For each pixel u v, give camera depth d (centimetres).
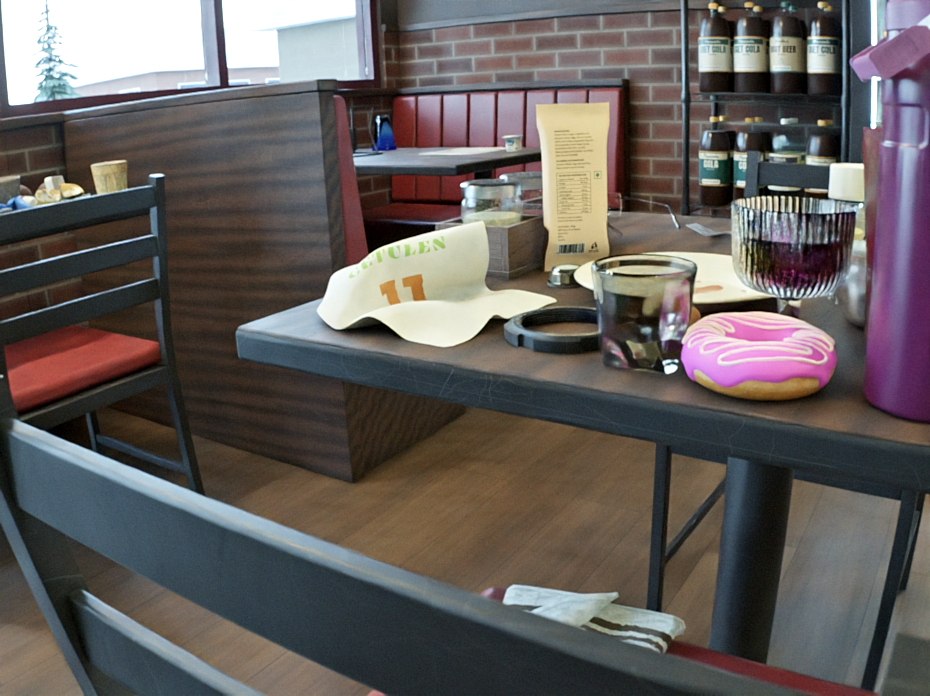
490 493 199.7
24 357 163.6
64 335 179.0
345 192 190.4
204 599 27.5
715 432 48.8
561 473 208.2
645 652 18.3
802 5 270.8
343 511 194.0
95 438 195.7
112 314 250.4
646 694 17.9
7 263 233.5
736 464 85.7
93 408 153.5
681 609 149.6
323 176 183.9
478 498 197.5
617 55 318.4
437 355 61.0
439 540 179.4
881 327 45.2
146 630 35.7
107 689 41.1
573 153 81.8
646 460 212.7
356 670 23.7
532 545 175.5
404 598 21.5
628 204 332.9
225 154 200.1
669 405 50.3
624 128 321.1
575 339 59.7
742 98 295.7
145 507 28.0
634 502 191.3
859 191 85.0
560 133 81.4
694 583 157.5
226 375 224.8
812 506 183.0
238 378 222.1
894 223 42.8
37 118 230.1
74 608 38.3
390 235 331.1
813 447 45.5
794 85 251.9
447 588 21.4
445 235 72.9
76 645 39.2
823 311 68.2
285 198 192.6
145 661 35.2
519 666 19.9
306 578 23.7
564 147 81.5
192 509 26.3
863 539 167.1
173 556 27.9
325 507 196.2
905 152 41.0
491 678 20.5
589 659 18.6
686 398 50.3
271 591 25.0
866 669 113.2
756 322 54.3
